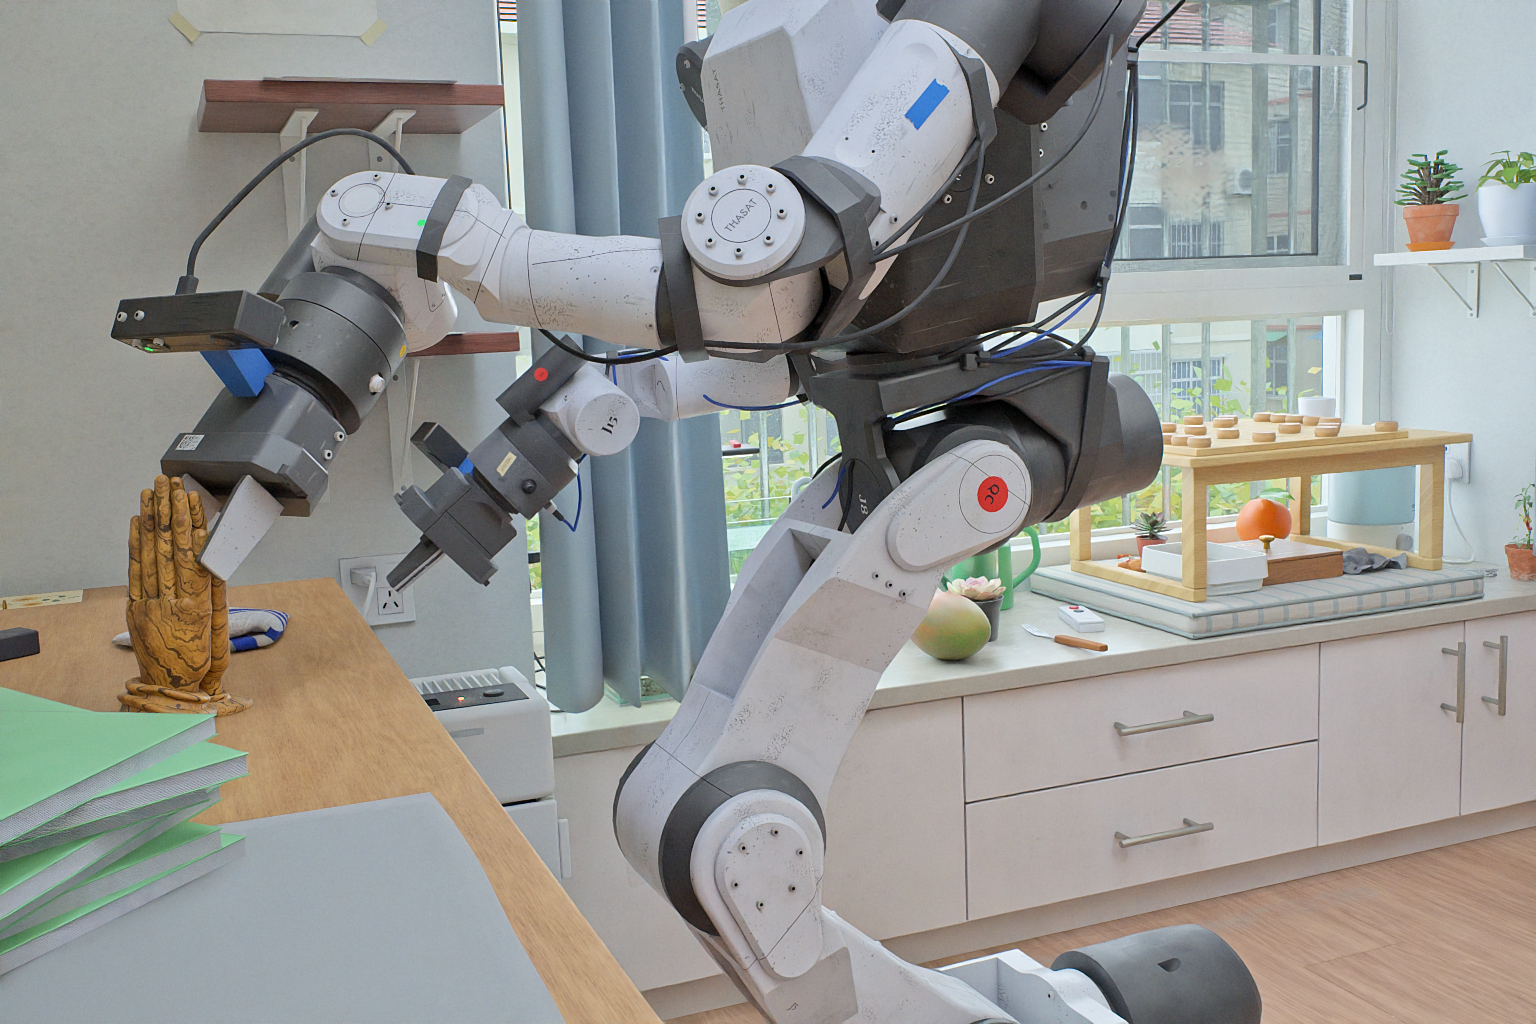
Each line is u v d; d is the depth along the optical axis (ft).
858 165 3.113
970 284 3.880
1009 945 7.550
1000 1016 4.390
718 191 3.067
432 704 5.472
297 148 3.121
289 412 3.008
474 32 5.950
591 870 6.507
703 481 6.349
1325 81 9.537
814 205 3.065
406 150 5.902
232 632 3.594
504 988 1.718
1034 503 4.231
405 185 3.237
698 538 6.431
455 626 6.186
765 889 3.826
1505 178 8.488
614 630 6.160
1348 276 9.750
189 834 2.113
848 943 4.137
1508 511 9.192
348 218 3.187
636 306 3.145
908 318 3.841
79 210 5.489
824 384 4.237
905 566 3.949
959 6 3.196
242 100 4.899
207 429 3.091
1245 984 4.736
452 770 2.583
